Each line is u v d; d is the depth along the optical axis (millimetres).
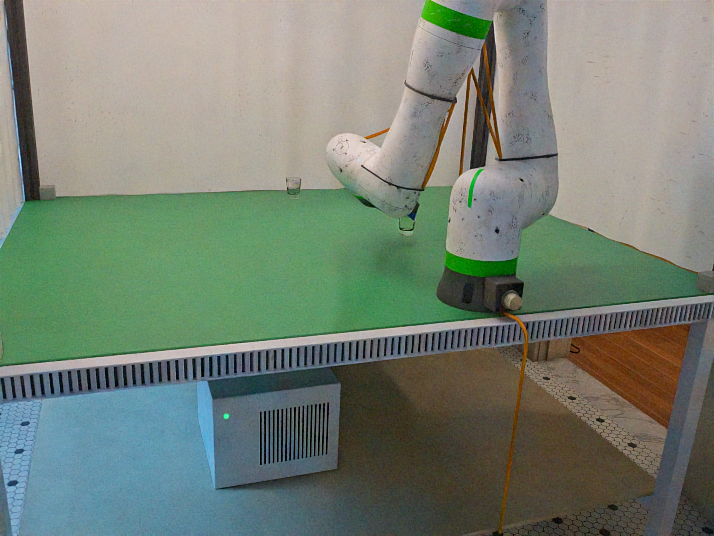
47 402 1856
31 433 2114
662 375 2720
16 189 1783
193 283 1290
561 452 1738
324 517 1455
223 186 2101
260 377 1562
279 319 1140
